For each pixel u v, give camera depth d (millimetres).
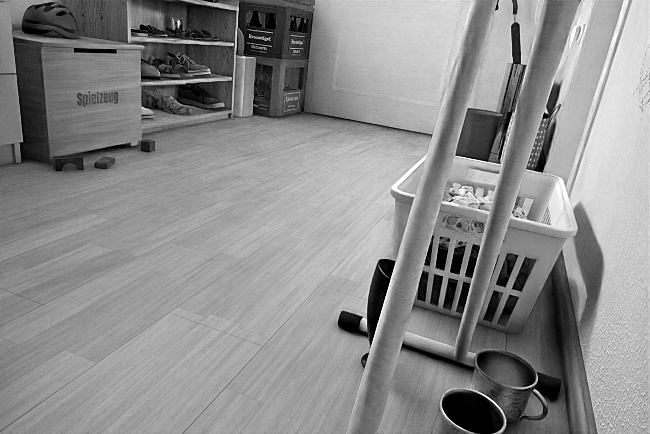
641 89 857
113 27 1905
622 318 649
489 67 2783
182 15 2613
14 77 1450
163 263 1042
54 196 1323
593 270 871
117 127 1801
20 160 1553
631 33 1072
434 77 2886
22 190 1336
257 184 1643
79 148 1663
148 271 1002
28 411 627
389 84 2995
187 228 1230
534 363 862
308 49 3075
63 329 792
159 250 1097
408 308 368
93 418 629
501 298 925
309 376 756
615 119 1009
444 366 822
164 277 987
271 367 765
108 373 709
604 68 1258
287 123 2788
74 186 1414
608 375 648
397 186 953
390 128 3061
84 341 770
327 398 715
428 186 388
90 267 989
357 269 1128
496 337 927
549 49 344
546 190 1228
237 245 1171
